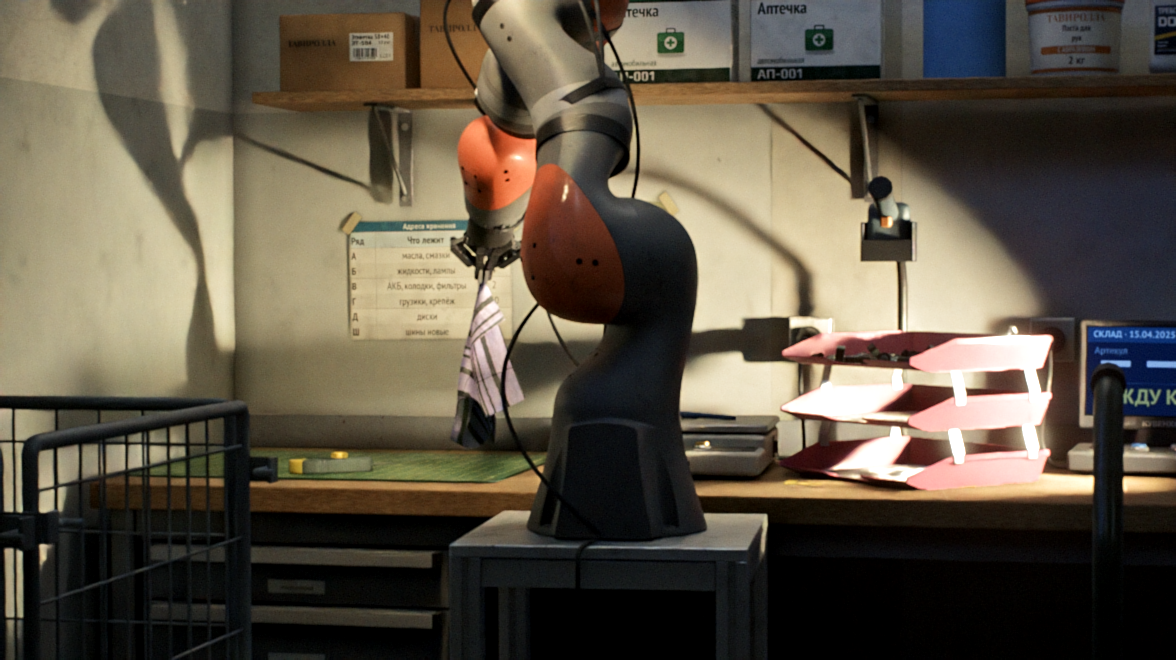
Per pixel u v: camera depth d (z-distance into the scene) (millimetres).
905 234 3479
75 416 3476
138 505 3436
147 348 3736
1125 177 3757
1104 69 3564
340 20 3814
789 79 3655
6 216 3255
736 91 3650
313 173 4065
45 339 3376
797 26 3649
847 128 3853
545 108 3074
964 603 3837
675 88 3671
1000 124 3798
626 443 2910
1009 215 3800
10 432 3270
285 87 3835
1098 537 1857
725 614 2845
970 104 3808
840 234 3862
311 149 4065
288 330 4085
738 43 3724
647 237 2972
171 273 3830
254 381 4103
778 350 3891
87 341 3516
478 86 3354
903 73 3831
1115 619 1848
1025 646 3817
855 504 3199
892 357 3585
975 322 3818
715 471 3443
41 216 3362
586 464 2918
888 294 3847
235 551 2496
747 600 2842
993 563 3824
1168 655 3767
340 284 4061
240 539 2464
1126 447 3581
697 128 3911
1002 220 3803
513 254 3690
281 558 3391
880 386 3642
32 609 1981
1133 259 3758
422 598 3376
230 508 2493
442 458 3804
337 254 4060
